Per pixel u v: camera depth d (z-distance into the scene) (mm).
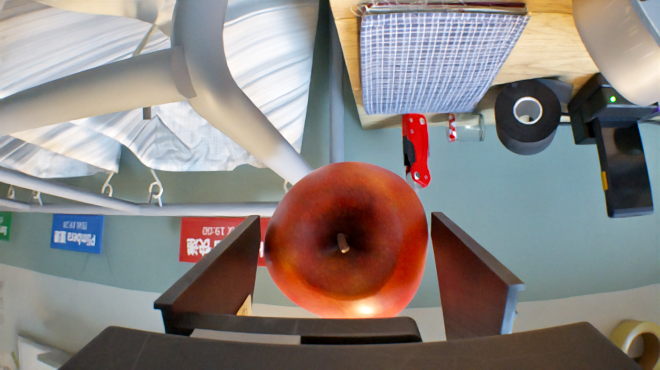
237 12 328
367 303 117
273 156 227
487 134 543
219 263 94
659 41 150
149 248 618
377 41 299
